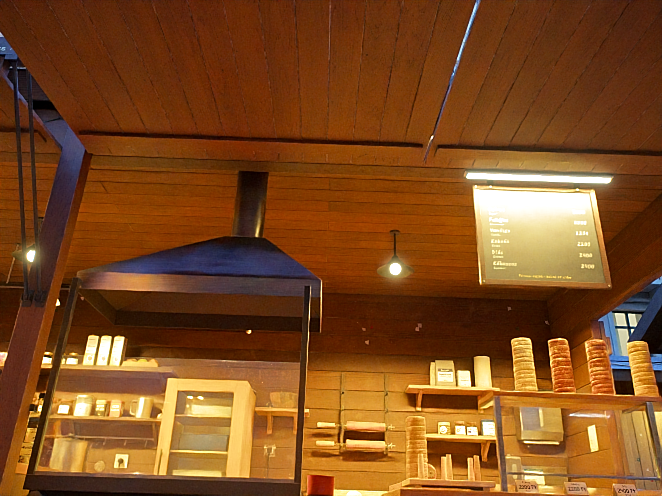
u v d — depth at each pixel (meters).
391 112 1.961
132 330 4.320
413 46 1.657
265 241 2.415
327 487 1.995
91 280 2.209
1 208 3.359
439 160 2.249
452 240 3.556
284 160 2.334
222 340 4.300
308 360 4.249
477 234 2.320
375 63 1.730
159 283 2.209
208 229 3.524
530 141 2.102
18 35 1.670
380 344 4.309
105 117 2.047
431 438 3.906
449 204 3.149
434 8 1.520
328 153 2.196
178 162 2.372
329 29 1.606
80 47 1.708
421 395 4.039
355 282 4.256
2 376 1.895
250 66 1.762
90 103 1.971
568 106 1.899
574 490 1.907
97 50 1.718
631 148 2.125
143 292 2.598
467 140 2.109
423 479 1.875
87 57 1.749
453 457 3.986
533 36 1.605
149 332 4.316
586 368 3.755
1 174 3.012
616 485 1.926
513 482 3.831
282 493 1.873
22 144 2.241
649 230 3.078
